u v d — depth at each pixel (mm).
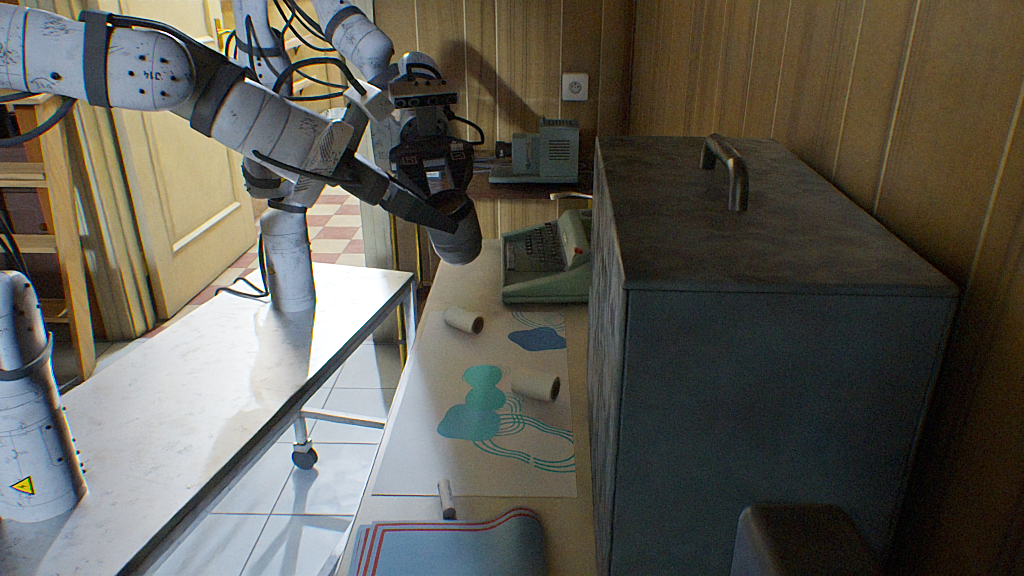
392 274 1670
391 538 738
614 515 537
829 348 470
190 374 1254
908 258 493
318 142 690
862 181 653
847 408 488
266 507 1851
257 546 1726
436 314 1234
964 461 494
